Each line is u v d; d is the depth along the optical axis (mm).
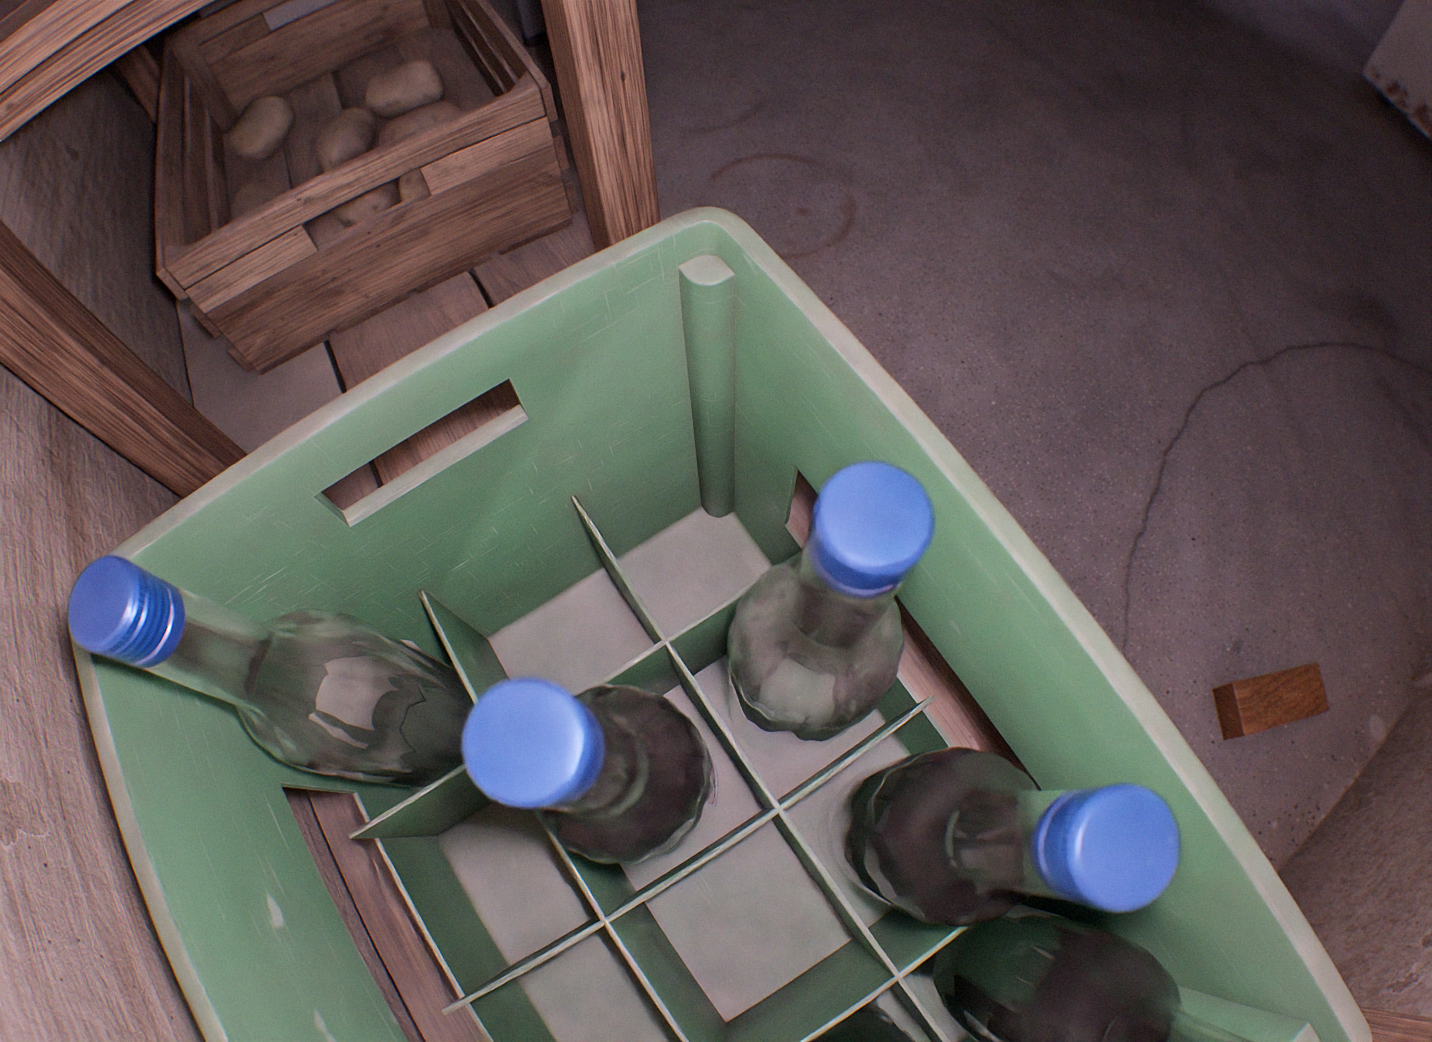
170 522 220
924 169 801
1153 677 567
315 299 538
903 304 719
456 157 501
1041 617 213
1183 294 732
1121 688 195
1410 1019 173
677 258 275
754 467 399
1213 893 192
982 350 697
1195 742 543
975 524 221
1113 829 139
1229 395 678
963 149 818
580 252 609
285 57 691
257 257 473
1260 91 919
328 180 457
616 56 390
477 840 416
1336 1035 151
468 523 341
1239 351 702
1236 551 610
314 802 433
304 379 565
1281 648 572
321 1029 198
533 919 397
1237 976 197
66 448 370
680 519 495
